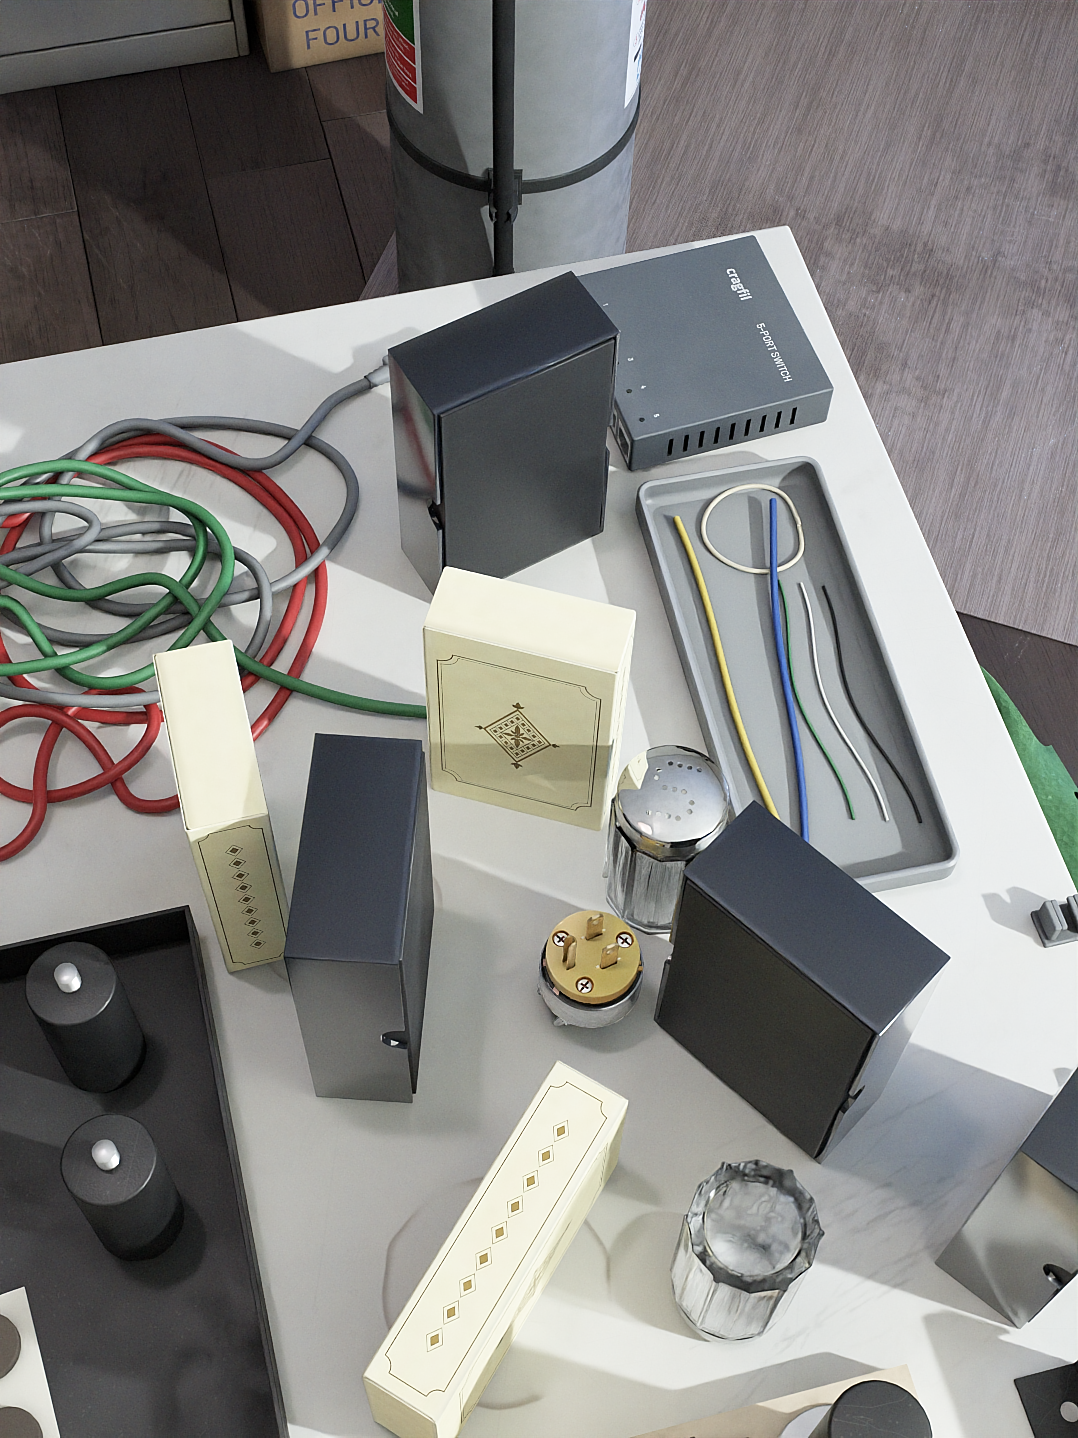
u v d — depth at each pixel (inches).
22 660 32.81
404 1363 24.34
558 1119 25.97
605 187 60.25
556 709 28.45
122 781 31.42
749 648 33.01
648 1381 27.06
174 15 77.42
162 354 36.22
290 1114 28.91
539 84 55.19
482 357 29.53
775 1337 27.39
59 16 76.13
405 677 32.78
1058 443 70.45
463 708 29.16
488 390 29.25
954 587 67.21
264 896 28.05
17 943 29.02
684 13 81.67
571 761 29.65
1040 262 74.90
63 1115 28.75
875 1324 27.51
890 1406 23.28
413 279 64.38
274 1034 29.53
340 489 34.73
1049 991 30.13
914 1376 27.16
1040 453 70.20
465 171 58.30
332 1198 28.28
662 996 28.78
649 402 34.56
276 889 27.96
